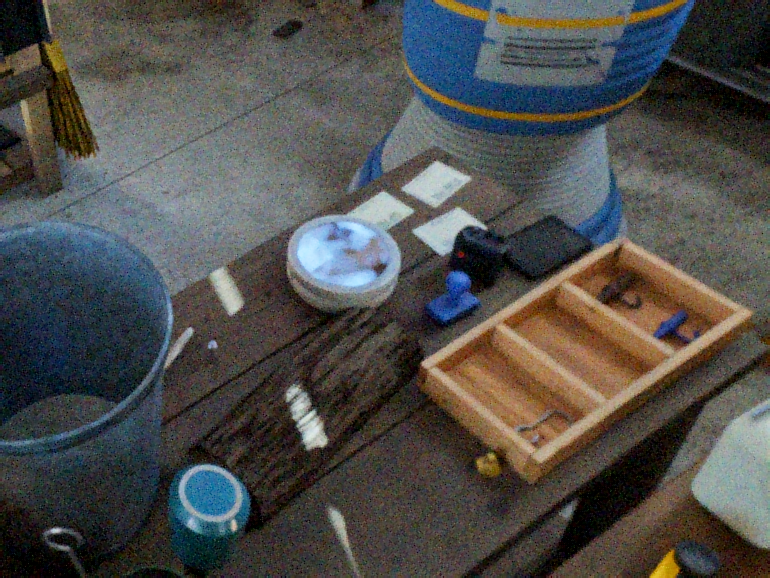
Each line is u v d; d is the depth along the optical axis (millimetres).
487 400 1224
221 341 1341
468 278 1288
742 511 1022
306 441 1160
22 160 2611
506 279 1372
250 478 1124
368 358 1225
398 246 1437
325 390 1196
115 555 1134
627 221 2373
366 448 1201
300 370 1225
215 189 2608
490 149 1981
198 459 1192
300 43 3062
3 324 1175
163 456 1220
